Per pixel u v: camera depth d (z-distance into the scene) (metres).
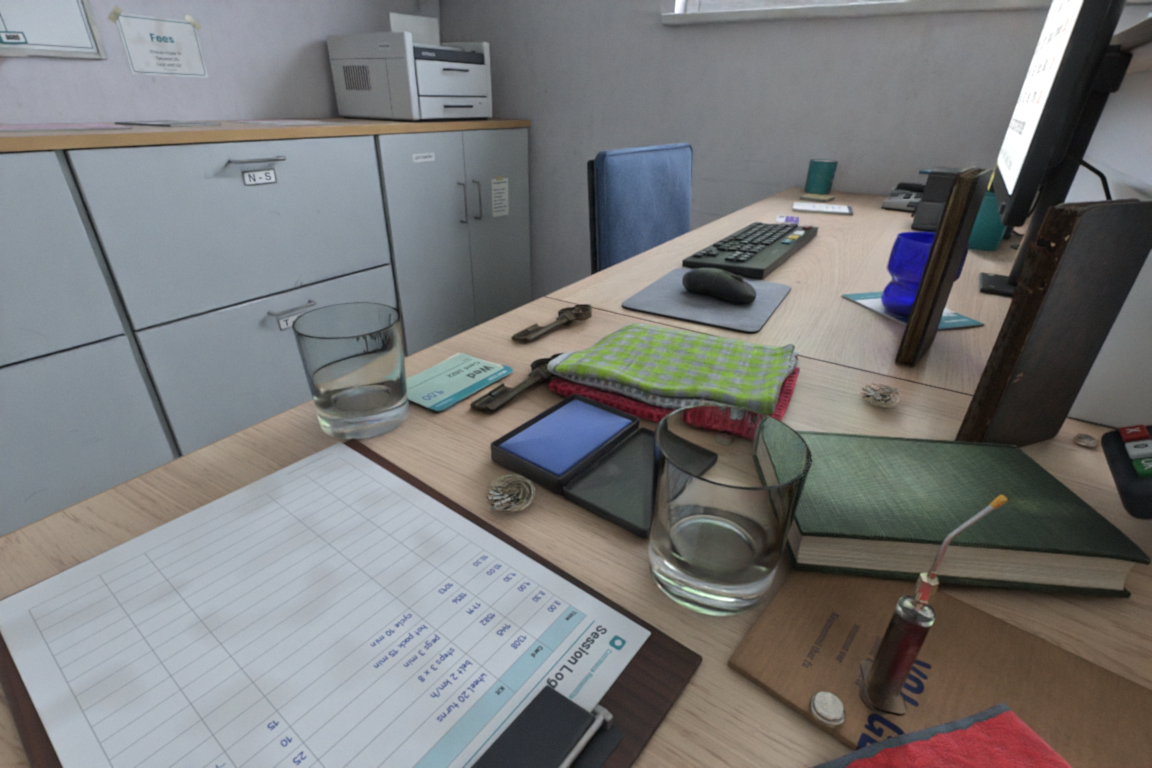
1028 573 0.325
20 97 1.410
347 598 0.311
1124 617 0.317
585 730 0.241
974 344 0.674
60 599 0.306
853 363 0.618
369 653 0.281
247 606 0.305
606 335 0.654
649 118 2.084
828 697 0.260
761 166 1.938
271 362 1.651
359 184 1.738
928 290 0.574
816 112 1.788
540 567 0.334
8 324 1.145
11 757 0.239
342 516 0.371
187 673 0.269
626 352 0.572
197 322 1.449
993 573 0.326
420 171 1.923
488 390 0.544
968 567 0.327
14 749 0.242
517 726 0.245
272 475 0.409
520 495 0.378
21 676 0.266
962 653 0.289
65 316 1.219
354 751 0.239
